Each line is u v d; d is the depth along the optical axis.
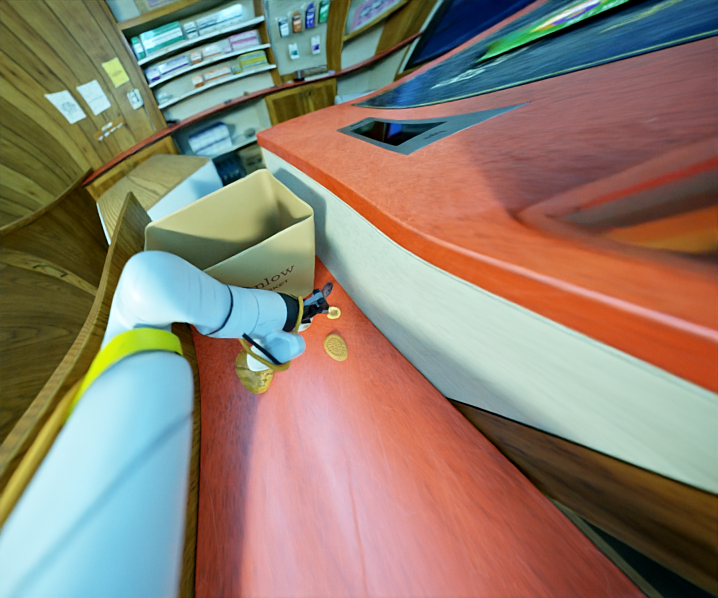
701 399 0.124
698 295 0.119
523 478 0.230
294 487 0.238
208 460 0.268
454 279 0.154
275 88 1.506
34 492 0.077
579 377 0.145
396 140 0.378
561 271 0.126
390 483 0.229
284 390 0.280
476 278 0.143
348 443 0.242
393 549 0.219
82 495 0.070
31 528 0.071
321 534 0.226
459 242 0.143
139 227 0.486
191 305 0.140
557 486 0.212
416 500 0.225
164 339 0.124
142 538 0.070
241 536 0.239
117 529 0.069
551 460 0.199
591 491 0.192
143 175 1.096
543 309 0.133
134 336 0.114
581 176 0.170
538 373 0.159
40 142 1.329
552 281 0.124
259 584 0.228
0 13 1.059
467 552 0.217
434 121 0.303
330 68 1.741
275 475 0.245
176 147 1.528
